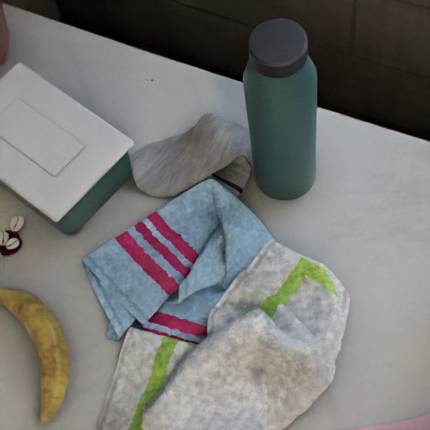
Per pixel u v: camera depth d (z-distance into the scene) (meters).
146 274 0.991
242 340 0.904
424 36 1.638
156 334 0.960
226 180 1.044
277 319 0.939
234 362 0.913
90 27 2.142
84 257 1.014
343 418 0.912
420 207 1.011
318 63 1.856
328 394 0.925
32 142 1.017
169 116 1.104
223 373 0.912
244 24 1.851
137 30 2.063
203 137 1.037
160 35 2.037
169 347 0.944
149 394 0.929
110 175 1.016
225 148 1.021
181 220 1.025
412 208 1.011
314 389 0.904
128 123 1.106
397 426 0.899
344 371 0.934
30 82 1.058
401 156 1.043
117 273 1.007
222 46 1.961
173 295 0.980
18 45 1.180
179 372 0.905
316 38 1.784
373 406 0.915
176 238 1.005
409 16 1.608
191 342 0.955
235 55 1.969
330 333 0.929
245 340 0.904
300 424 0.914
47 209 0.977
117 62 1.151
